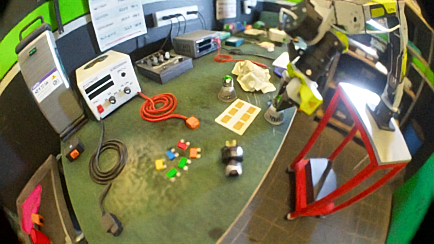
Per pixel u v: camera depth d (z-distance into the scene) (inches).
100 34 16.16
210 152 10.68
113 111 14.69
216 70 20.44
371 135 10.41
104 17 15.23
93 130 12.43
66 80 9.71
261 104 14.55
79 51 14.80
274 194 36.43
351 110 15.47
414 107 19.22
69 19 10.71
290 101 9.48
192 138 11.71
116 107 14.55
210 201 7.94
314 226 26.31
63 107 10.03
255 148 10.74
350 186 12.03
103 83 12.12
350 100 15.81
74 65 14.96
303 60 8.76
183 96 16.05
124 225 6.22
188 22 30.65
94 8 12.97
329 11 5.28
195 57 23.50
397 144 8.10
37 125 10.81
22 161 7.10
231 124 12.65
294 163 36.25
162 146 11.15
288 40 8.20
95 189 7.75
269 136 11.50
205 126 12.64
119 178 8.80
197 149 10.77
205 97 15.73
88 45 15.75
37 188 8.28
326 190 23.93
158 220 6.87
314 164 29.57
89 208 6.44
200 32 25.65
